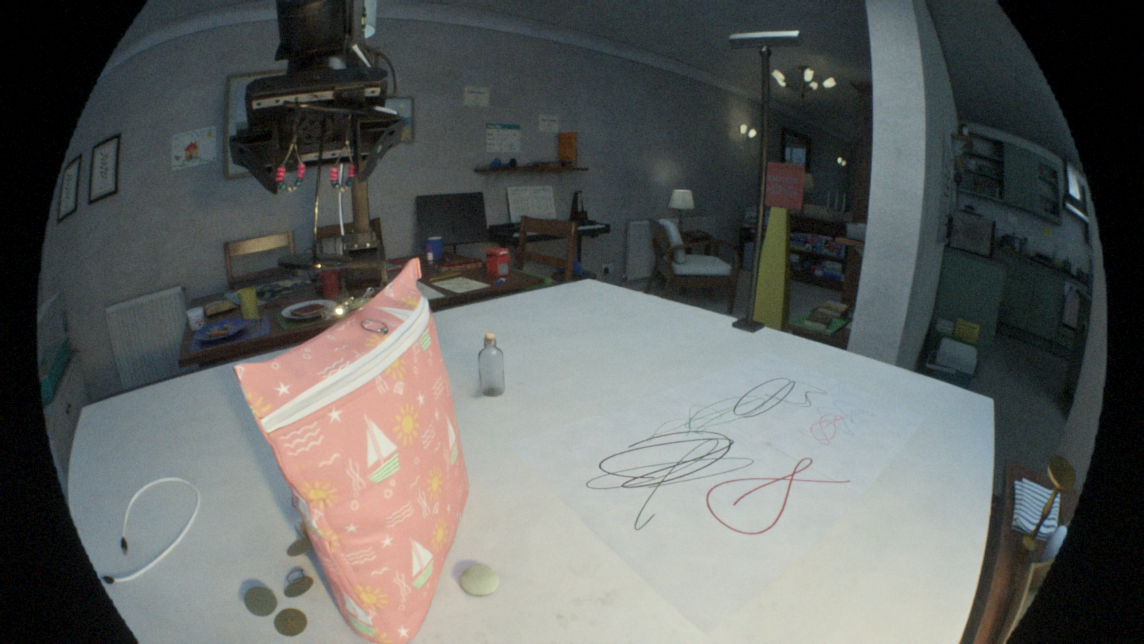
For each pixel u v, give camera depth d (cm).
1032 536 30.3
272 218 228.8
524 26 297.9
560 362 85.5
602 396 73.1
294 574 35.2
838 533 41.6
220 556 34.5
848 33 236.7
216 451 51.7
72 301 137.4
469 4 252.3
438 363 38.0
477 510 47.4
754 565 39.1
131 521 33.2
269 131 27.6
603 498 49.8
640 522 46.0
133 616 19.0
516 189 333.0
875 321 130.0
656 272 471.2
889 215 119.0
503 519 46.3
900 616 29.0
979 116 316.4
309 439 23.9
